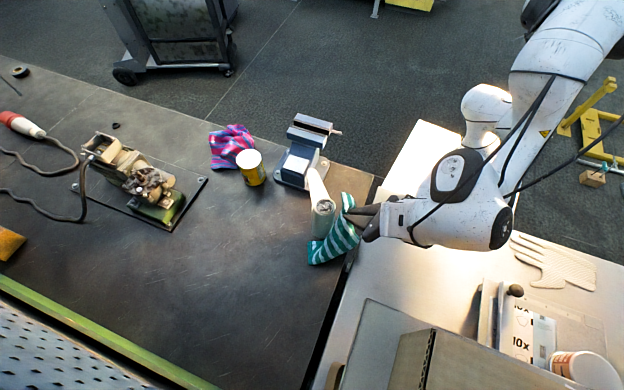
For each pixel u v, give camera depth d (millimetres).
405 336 276
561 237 1803
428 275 811
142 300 757
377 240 865
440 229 471
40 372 367
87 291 769
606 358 665
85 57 2732
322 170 953
